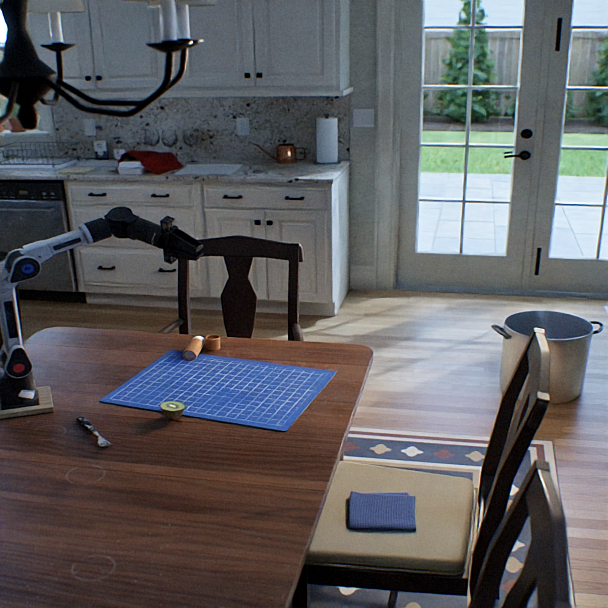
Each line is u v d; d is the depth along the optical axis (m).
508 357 3.453
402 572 1.803
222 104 4.650
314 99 4.532
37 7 1.526
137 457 1.735
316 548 1.835
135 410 1.952
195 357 2.222
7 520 1.509
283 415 1.909
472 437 3.160
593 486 2.804
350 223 4.826
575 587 2.290
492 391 3.564
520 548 2.471
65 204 4.489
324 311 4.530
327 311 4.526
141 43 4.270
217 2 4.100
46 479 1.651
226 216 4.301
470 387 3.609
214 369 2.173
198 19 4.157
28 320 4.554
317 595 2.285
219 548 1.422
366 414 3.381
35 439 1.817
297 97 4.546
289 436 1.815
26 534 1.466
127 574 1.354
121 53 4.316
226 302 2.777
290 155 4.532
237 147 4.743
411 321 4.425
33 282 4.707
